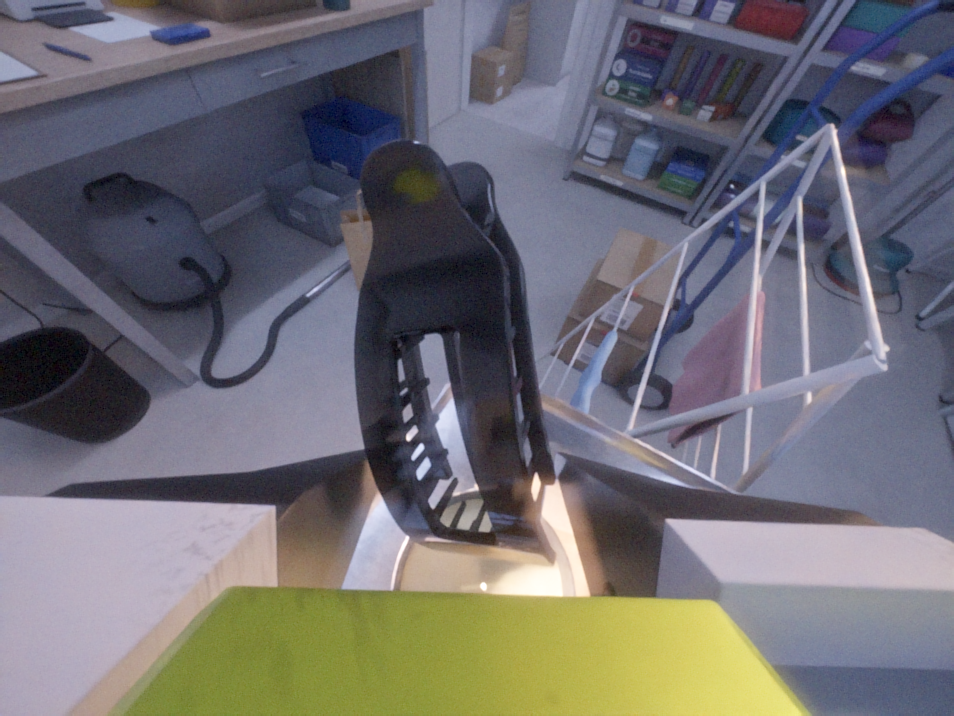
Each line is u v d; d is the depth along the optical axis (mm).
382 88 1813
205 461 1110
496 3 2935
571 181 2371
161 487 55
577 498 86
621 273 1157
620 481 72
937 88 1383
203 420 1185
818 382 290
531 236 1966
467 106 2930
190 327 1398
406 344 91
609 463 366
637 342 1224
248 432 1176
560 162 2517
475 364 74
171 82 842
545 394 385
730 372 626
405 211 81
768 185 2119
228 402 1231
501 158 2468
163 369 1281
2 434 1099
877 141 1659
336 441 1186
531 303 1658
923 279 2086
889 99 583
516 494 76
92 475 1056
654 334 1616
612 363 1329
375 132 1637
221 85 932
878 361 260
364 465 86
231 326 1419
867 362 263
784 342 1666
